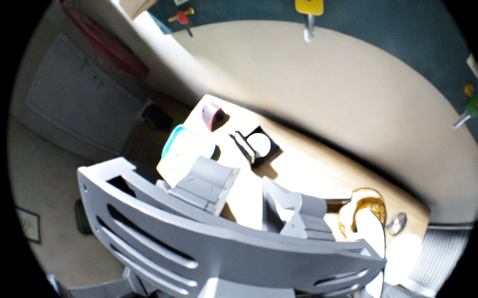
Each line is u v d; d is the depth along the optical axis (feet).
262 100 1.040
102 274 0.927
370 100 0.428
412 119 0.295
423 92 0.184
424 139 0.278
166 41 0.875
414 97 0.233
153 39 0.916
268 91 0.885
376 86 0.355
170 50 1.003
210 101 1.196
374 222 0.232
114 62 1.406
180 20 0.454
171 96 3.325
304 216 0.200
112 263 1.527
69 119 2.581
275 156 0.997
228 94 1.290
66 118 2.400
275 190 0.329
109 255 1.676
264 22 0.420
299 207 0.209
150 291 0.521
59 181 1.529
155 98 3.761
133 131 6.169
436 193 0.289
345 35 0.287
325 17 0.253
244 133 1.134
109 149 5.158
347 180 0.785
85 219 1.744
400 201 0.558
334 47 0.356
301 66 0.541
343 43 0.318
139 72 1.824
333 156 0.876
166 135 2.926
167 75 1.780
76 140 3.187
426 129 0.245
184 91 2.098
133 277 0.500
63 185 1.657
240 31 0.523
